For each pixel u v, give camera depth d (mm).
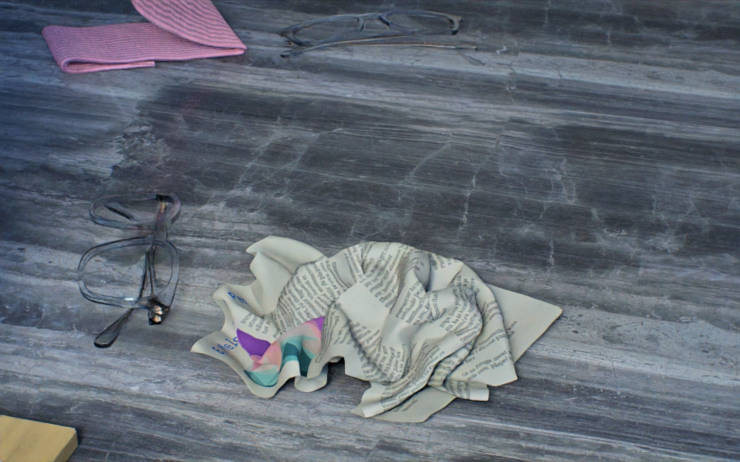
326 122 799
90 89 837
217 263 637
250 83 854
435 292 529
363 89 850
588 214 696
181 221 675
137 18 967
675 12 1015
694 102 845
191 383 544
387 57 906
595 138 788
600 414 532
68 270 626
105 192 704
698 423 528
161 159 744
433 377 532
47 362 555
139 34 916
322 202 700
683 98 851
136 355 562
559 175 739
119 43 897
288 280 581
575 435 519
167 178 721
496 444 512
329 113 812
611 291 623
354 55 908
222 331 577
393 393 531
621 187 727
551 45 938
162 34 924
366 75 873
